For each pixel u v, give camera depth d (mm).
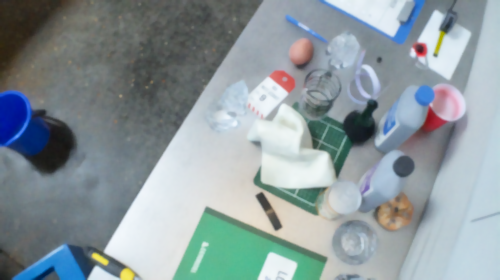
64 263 1227
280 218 888
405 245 867
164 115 1942
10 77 2014
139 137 1902
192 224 881
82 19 2138
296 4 1085
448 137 957
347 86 1000
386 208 869
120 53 2060
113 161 1861
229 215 889
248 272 834
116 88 1990
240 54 1027
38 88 1990
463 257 568
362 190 809
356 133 902
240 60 1021
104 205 1790
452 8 1056
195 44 2079
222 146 943
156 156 1872
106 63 2039
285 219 887
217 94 988
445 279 589
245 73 1008
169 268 848
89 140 1895
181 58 2050
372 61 1026
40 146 1843
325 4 1087
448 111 921
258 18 1066
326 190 824
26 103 1672
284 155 885
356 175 922
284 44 1039
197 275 831
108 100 1967
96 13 2151
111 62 2041
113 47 2073
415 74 1016
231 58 1023
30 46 2080
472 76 988
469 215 620
